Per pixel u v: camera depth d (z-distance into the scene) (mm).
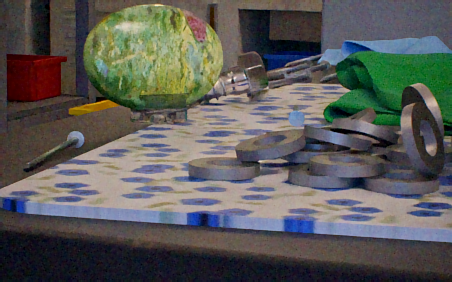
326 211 427
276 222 415
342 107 631
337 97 742
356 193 458
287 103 712
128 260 401
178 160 523
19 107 3655
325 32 1682
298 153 494
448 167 514
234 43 4902
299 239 405
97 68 616
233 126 621
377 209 431
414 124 459
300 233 413
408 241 403
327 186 467
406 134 457
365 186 466
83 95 3934
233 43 4904
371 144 530
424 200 447
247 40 4985
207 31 639
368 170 466
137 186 466
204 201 441
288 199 446
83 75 3924
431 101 491
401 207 435
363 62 702
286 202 441
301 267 379
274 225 415
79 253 408
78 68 3928
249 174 483
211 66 637
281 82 790
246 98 732
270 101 720
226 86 702
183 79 629
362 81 705
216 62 640
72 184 469
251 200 444
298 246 395
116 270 403
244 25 4947
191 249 393
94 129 634
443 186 473
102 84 617
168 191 458
